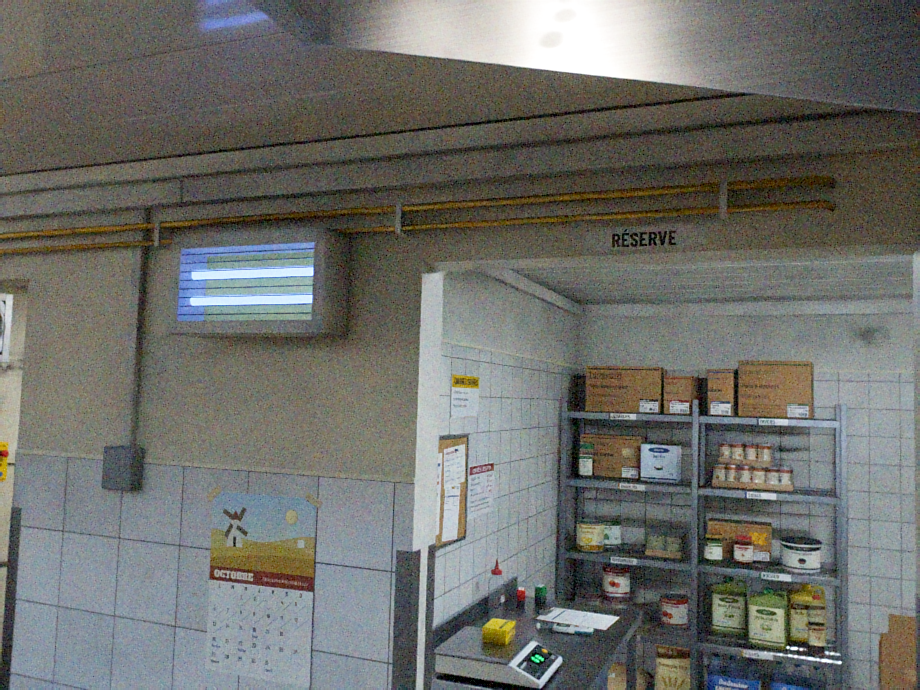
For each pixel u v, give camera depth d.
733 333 4.626
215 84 1.574
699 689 4.502
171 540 2.016
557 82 1.514
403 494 1.783
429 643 1.848
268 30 1.333
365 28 0.712
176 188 2.054
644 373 4.430
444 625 2.921
